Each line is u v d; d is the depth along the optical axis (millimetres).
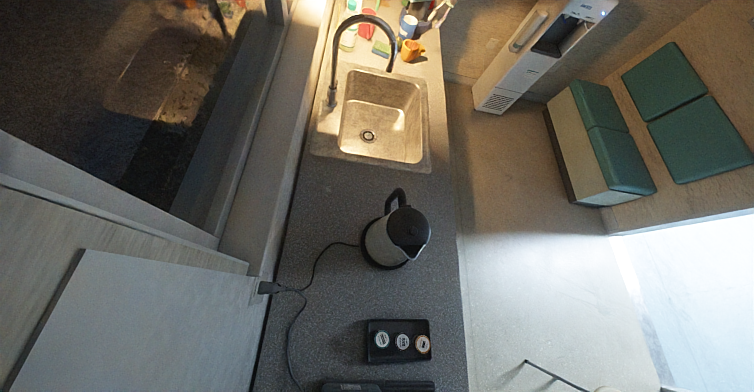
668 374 1769
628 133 2135
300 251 713
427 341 646
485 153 2257
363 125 1159
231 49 2375
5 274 101
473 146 2260
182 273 225
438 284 759
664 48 1917
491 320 1657
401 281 739
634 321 1884
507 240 1935
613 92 2302
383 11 1268
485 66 2369
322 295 679
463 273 1749
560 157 2378
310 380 598
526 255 1916
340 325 659
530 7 1870
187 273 234
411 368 654
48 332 118
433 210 860
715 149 1585
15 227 102
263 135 550
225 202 449
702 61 1750
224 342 362
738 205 1503
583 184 2087
